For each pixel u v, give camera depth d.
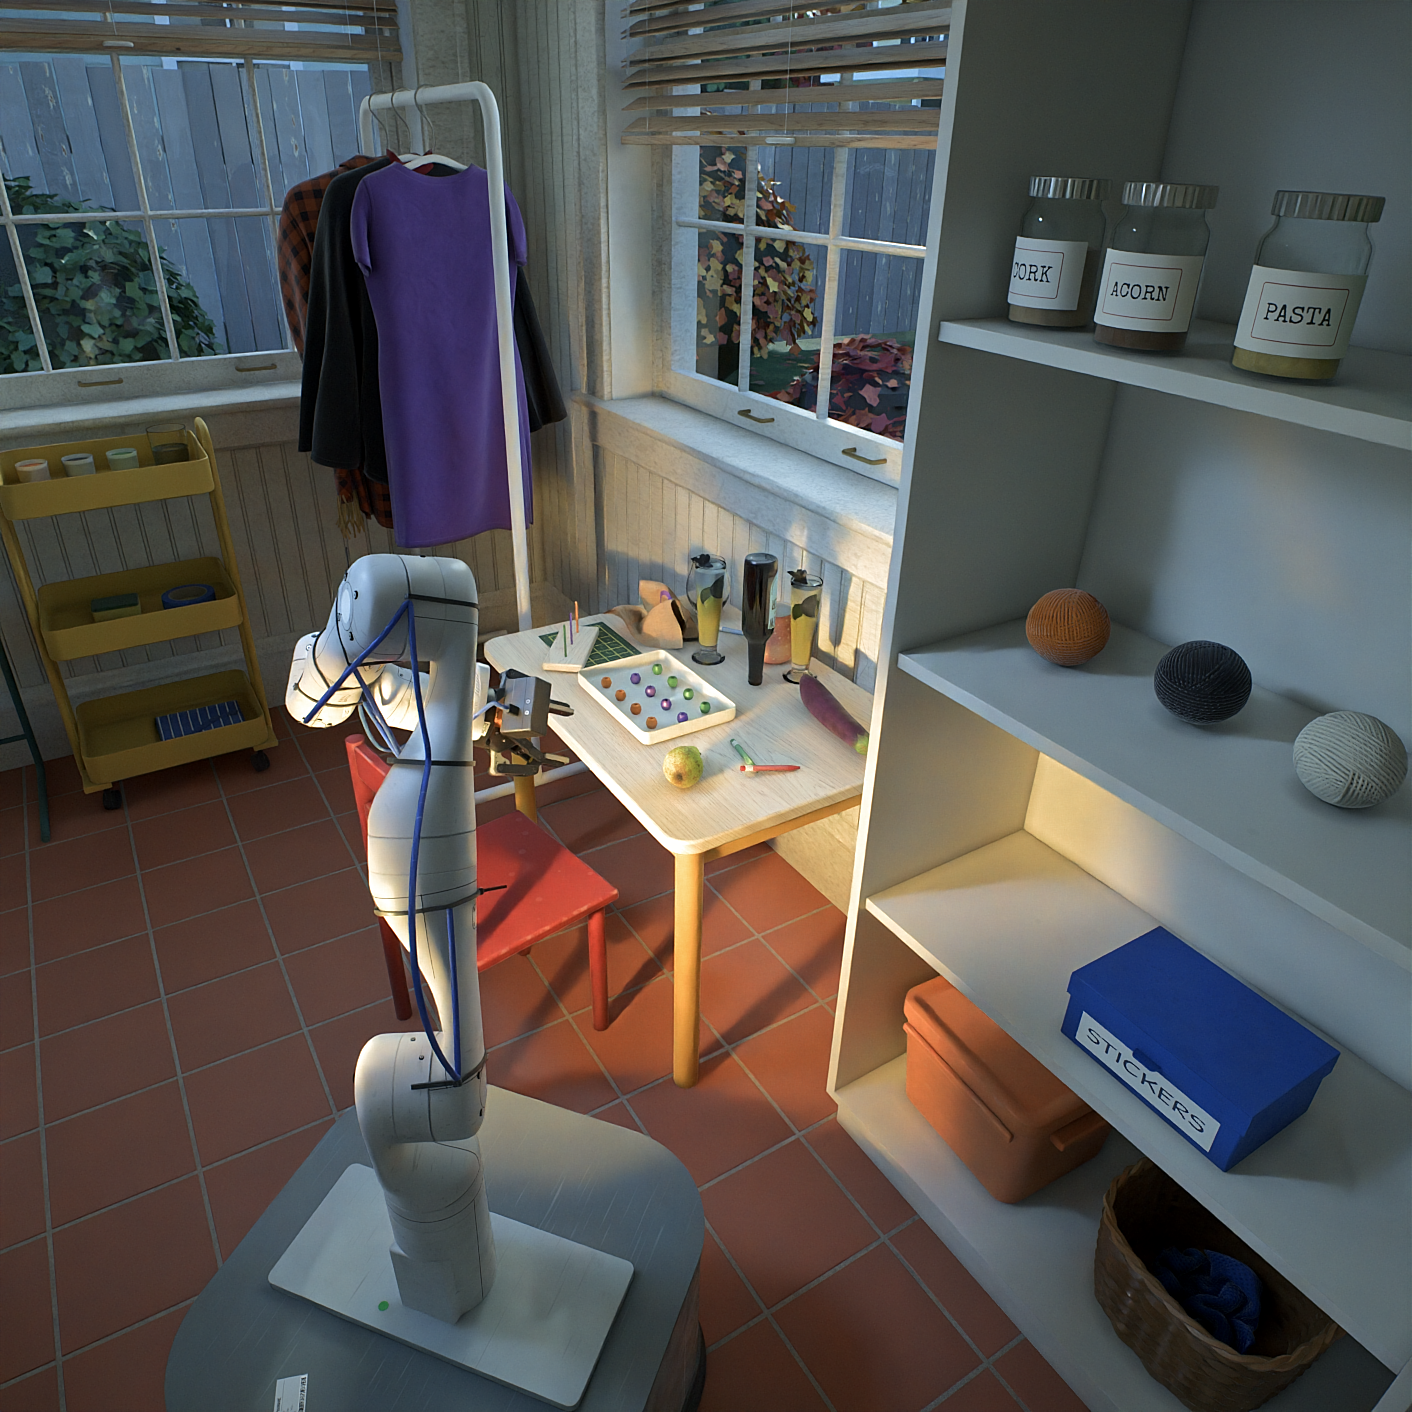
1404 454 0.908
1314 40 0.882
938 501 1.070
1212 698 0.958
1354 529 0.963
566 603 2.823
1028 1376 1.216
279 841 2.132
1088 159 0.977
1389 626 0.957
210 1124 1.509
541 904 1.527
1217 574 1.100
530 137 2.333
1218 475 1.070
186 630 2.102
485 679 1.169
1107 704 1.041
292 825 2.183
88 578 2.213
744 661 1.777
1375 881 0.790
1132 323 0.813
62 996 1.726
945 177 0.898
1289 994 1.146
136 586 2.274
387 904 0.834
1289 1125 1.007
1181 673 0.973
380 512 2.320
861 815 1.257
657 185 2.130
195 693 2.452
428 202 1.840
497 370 2.047
